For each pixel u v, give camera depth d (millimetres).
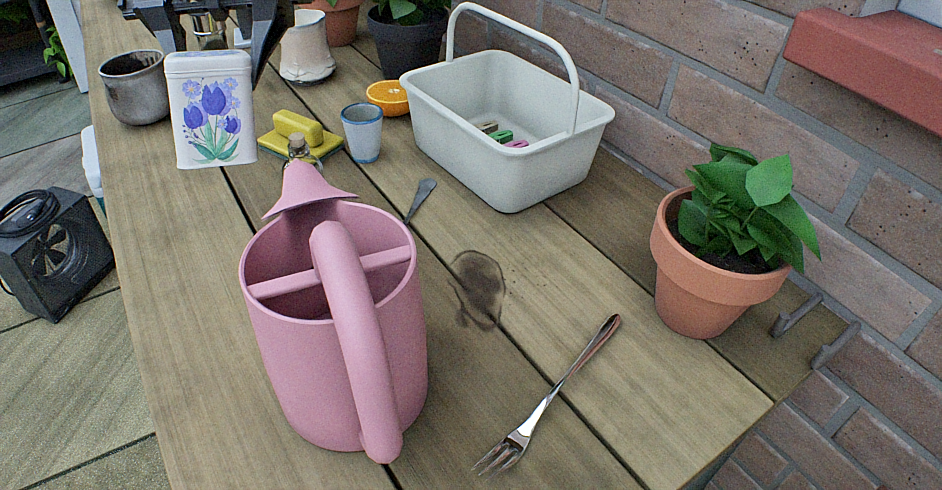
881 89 358
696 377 436
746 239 386
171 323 454
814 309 496
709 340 467
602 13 624
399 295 308
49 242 1573
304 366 309
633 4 578
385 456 289
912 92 340
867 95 369
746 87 505
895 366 460
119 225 547
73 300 1578
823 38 381
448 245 545
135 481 1196
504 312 483
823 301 510
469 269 520
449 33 632
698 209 443
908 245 417
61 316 1541
